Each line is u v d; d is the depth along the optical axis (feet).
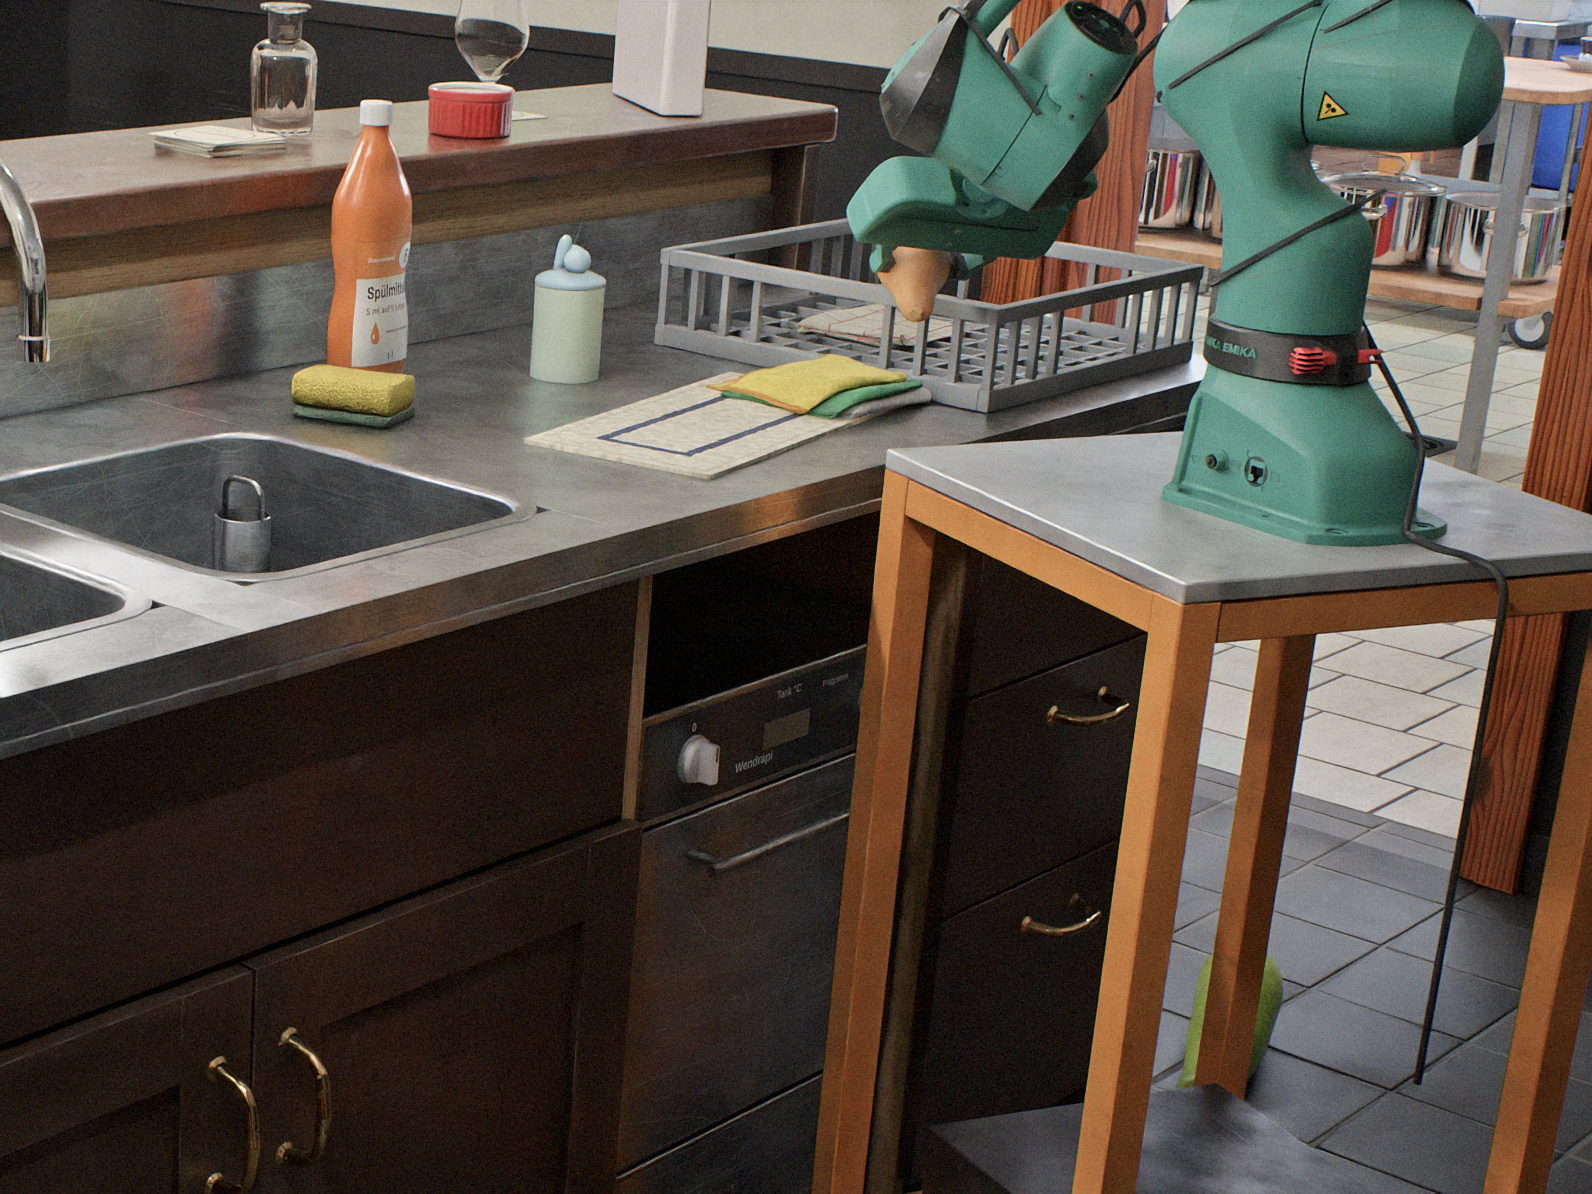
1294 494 7.093
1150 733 6.808
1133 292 9.212
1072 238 14.148
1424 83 6.831
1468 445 20.330
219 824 6.698
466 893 7.342
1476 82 6.814
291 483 8.164
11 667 6.117
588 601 7.496
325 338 9.195
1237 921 8.685
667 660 8.441
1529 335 25.163
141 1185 6.775
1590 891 7.398
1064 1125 8.361
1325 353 7.110
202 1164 6.873
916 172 8.202
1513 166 19.696
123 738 6.399
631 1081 8.349
